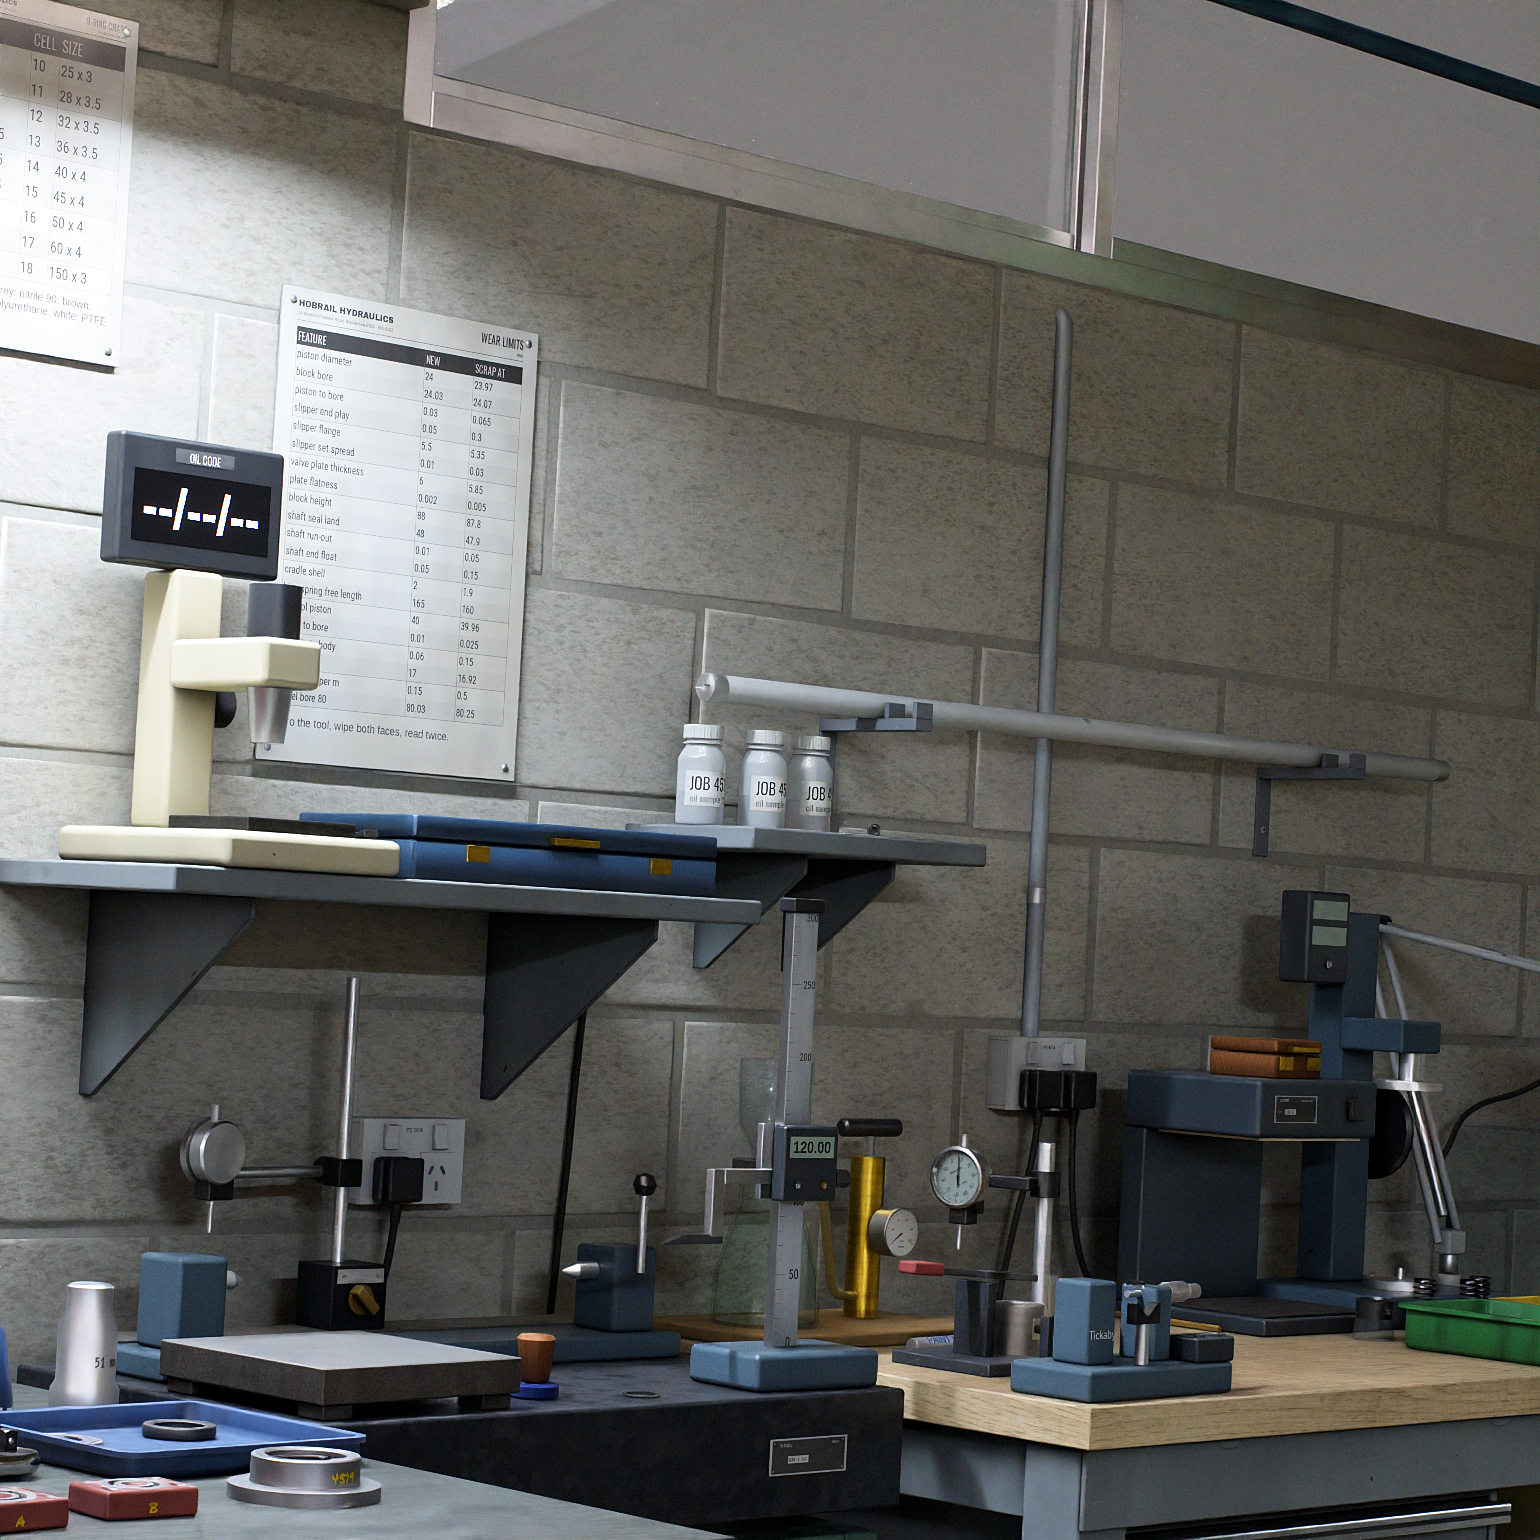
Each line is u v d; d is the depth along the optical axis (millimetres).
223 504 3247
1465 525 4613
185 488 3220
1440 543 4578
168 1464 2516
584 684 3632
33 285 3196
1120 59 4218
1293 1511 3453
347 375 3426
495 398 3546
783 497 3814
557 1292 3611
